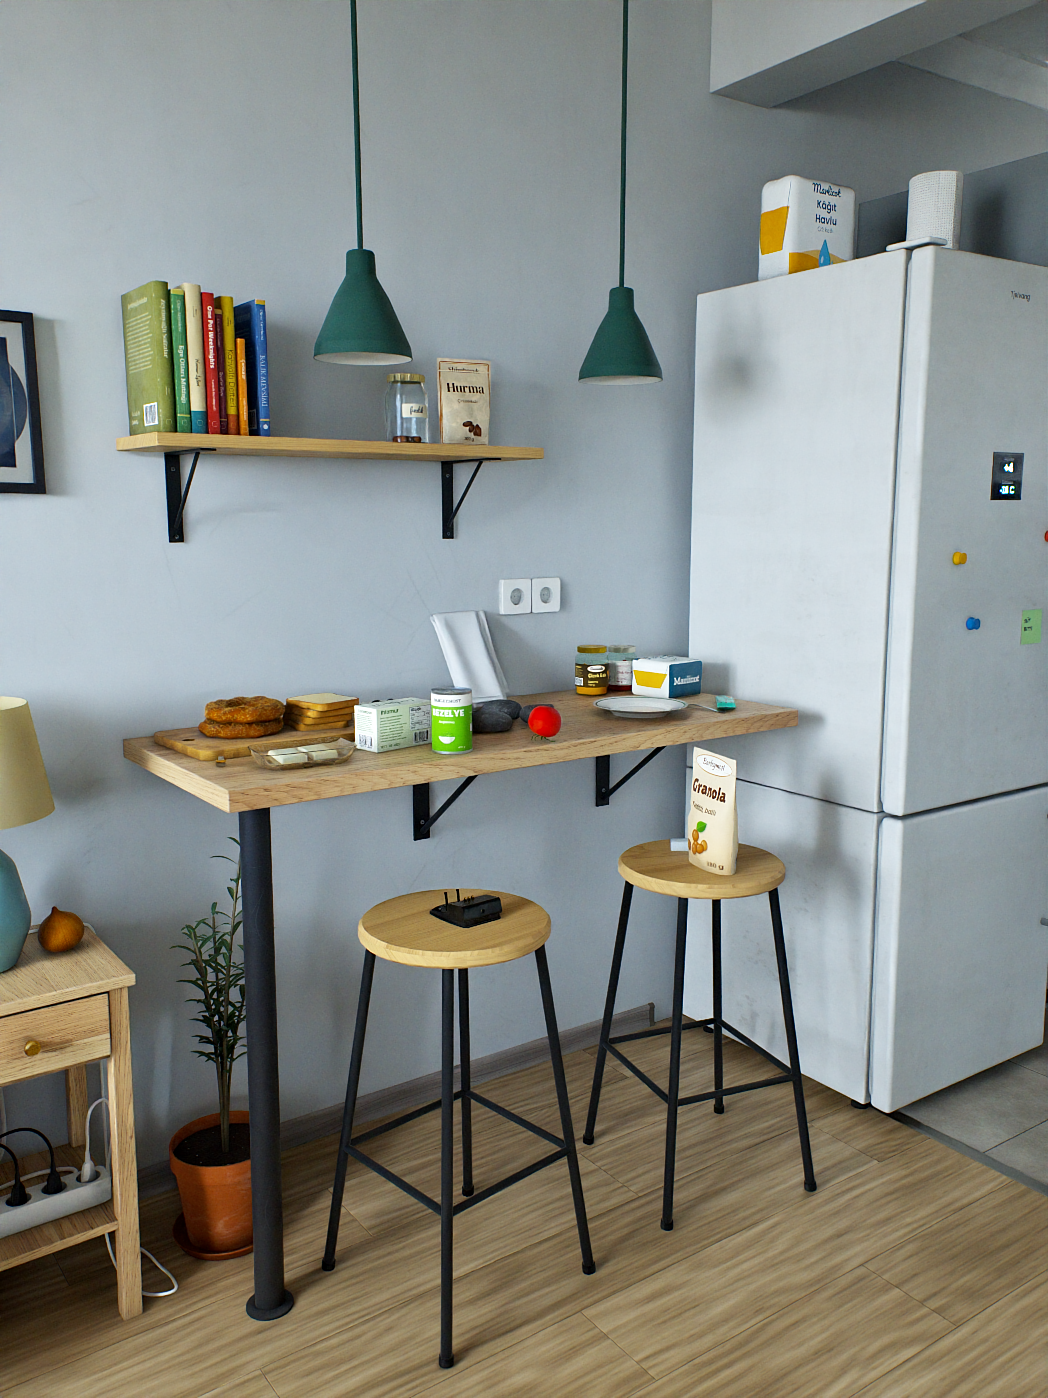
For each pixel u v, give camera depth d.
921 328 2.320
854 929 2.593
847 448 2.488
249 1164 2.126
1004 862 2.710
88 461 2.108
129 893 2.250
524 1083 2.790
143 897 2.267
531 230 2.586
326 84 2.277
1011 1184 2.386
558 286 2.646
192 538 2.233
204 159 2.161
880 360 2.403
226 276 2.210
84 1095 2.194
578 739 2.186
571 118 2.610
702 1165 2.444
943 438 2.384
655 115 2.743
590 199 2.667
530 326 2.616
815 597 2.594
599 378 2.434
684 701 2.627
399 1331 1.959
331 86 2.283
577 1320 1.983
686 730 2.332
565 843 2.865
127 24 2.060
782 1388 1.836
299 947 2.476
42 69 1.992
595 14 2.612
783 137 2.985
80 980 1.884
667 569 2.945
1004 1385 1.849
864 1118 2.635
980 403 2.438
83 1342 1.944
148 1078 2.321
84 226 2.057
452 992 1.873
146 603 2.198
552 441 2.690
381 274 2.391
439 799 2.634
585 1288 2.063
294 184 2.264
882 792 2.511
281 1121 2.505
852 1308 2.017
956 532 2.449
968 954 2.671
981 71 3.360
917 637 2.419
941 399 2.364
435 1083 2.717
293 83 2.239
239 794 1.797
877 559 2.452
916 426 2.348
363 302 1.967
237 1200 2.137
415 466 2.492
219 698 2.304
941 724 2.504
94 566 2.136
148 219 2.117
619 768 2.936
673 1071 2.217
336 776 1.891
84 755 2.168
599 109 2.650
